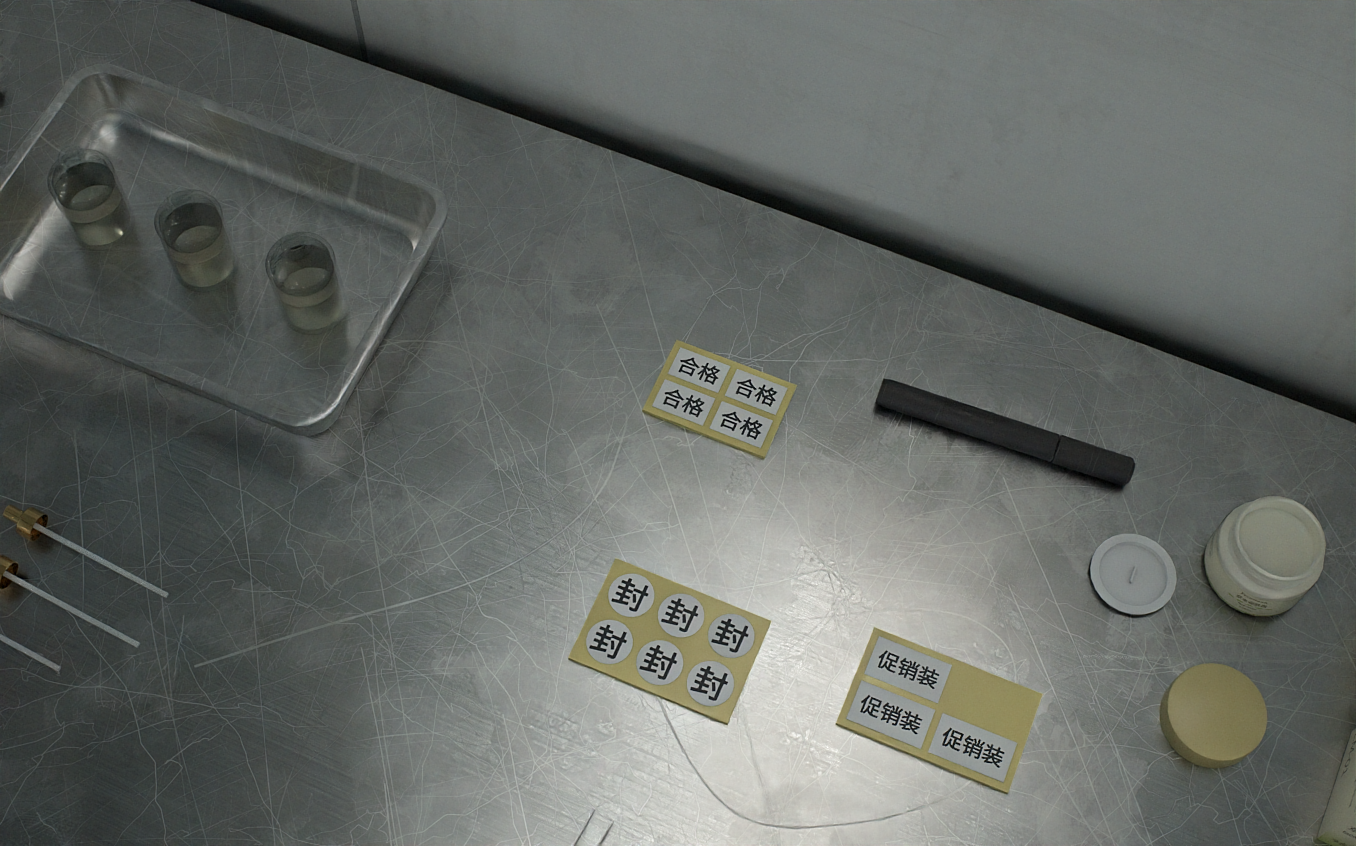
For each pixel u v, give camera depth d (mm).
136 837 849
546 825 856
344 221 1007
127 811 855
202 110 1001
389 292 945
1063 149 917
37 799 857
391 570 915
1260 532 896
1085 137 902
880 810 861
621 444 950
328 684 886
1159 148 885
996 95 903
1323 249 898
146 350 967
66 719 876
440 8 1038
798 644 900
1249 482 945
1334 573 921
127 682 885
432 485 937
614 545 923
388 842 851
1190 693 876
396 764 868
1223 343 1004
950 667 892
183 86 1054
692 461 946
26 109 1046
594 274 998
